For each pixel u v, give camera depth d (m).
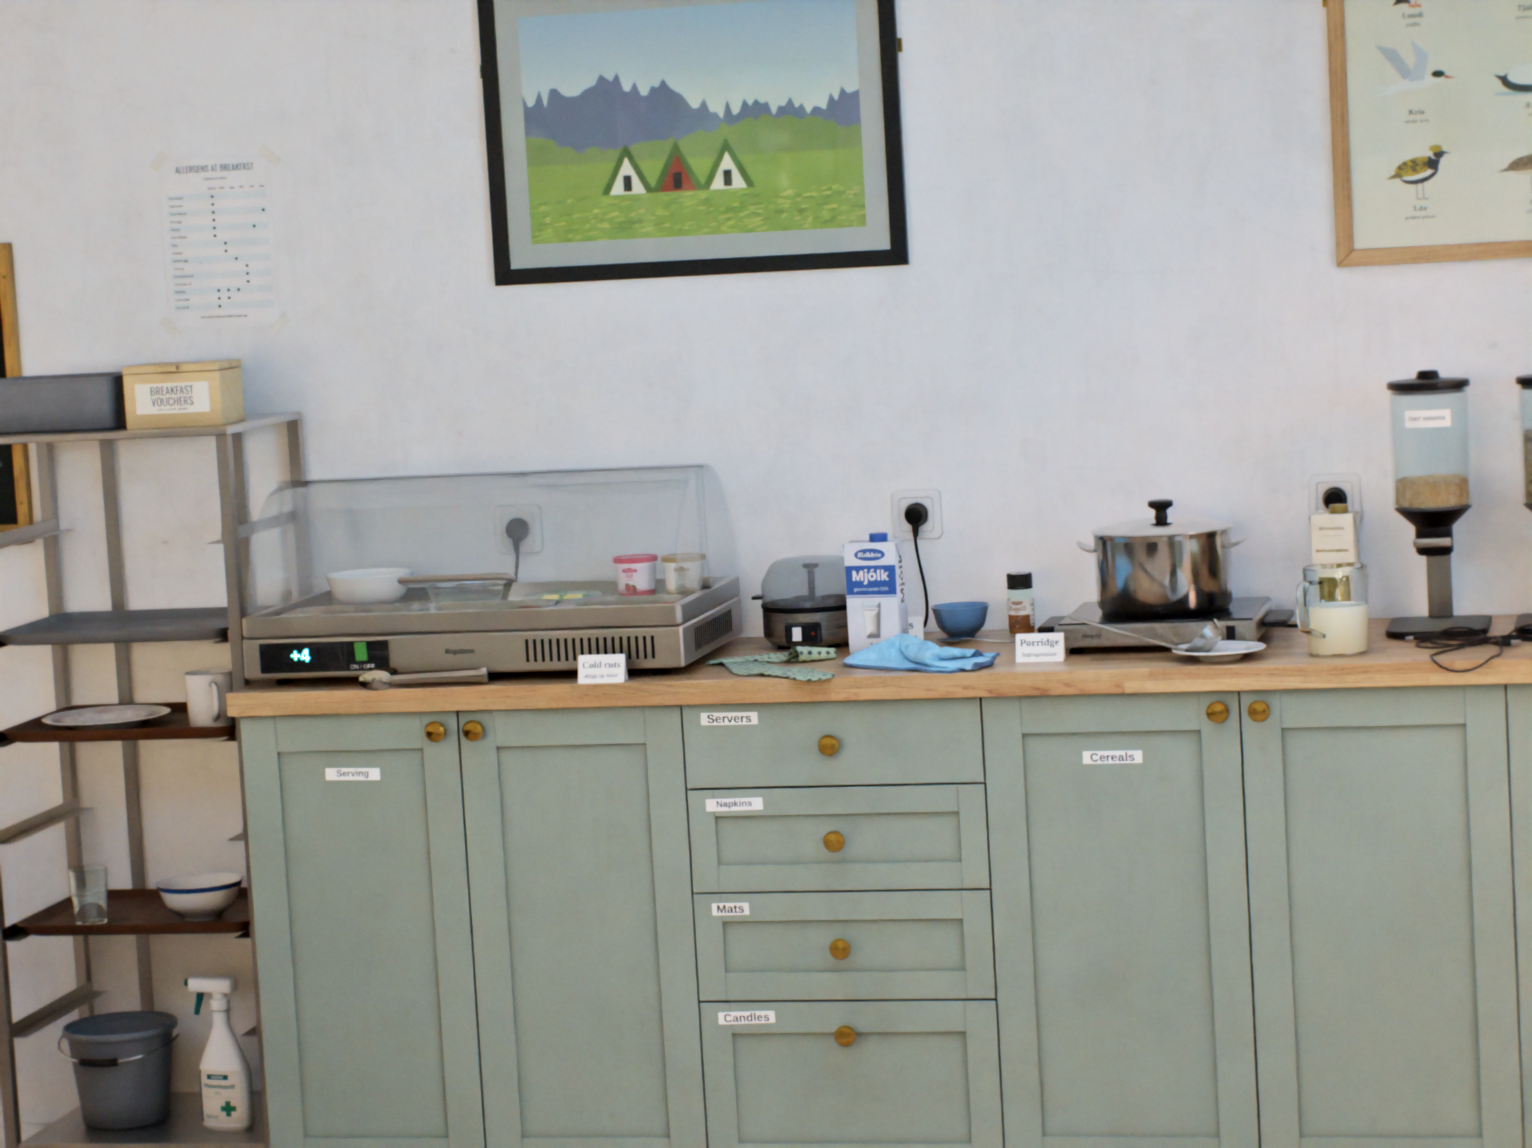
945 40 6.517
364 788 6.333
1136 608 6.220
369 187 6.766
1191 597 6.208
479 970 6.315
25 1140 6.712
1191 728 6.016
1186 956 6.065
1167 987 6.077
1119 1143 6.113
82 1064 6.710
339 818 6.348
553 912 6.285
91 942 7.036
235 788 6.943
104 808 7.002
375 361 6.798
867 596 6.364
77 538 6.957
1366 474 6.443
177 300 6.865
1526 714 5.901
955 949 6.145
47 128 6.884
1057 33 6.475
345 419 6.822
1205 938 6.055
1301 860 6.009
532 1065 6.321
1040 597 6.586
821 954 6.194
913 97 6.540
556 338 6.722
